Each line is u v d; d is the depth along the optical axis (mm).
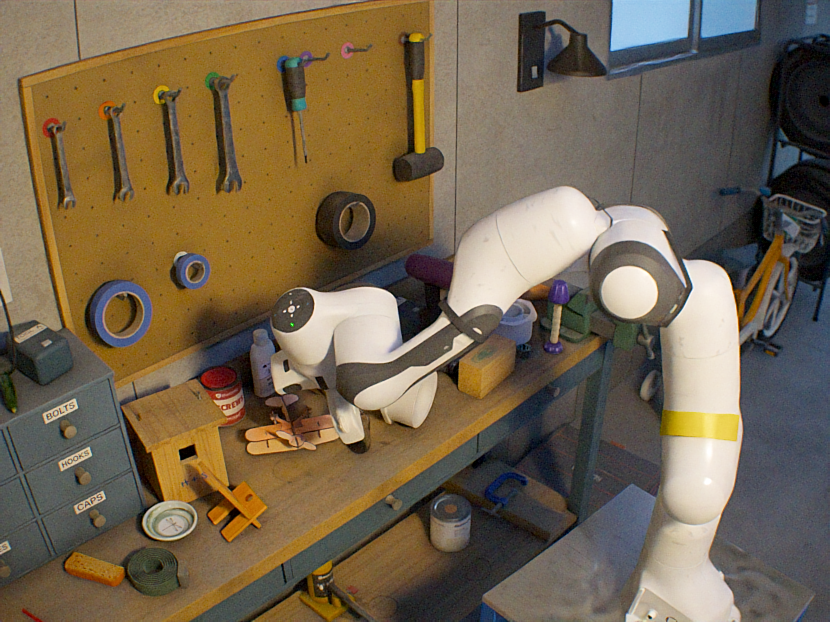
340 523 1341
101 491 1226
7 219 1156
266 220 1538
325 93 1529
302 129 1458
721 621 1171
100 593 1137
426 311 1753
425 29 1659
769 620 1210
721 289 966
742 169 3424
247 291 1566
